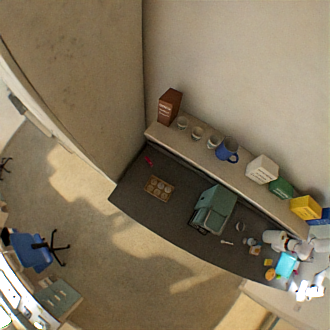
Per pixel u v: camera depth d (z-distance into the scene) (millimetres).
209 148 605
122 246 1649
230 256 896
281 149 471
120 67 409
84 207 1779
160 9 260
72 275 1395
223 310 1321
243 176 573
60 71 233
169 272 1564
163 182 1057
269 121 419
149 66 526
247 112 459
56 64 209
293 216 517
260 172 492
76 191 1845
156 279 1517
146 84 642
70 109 343
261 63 271
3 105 1432
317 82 180
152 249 1668
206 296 1433
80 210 1758
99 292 1357
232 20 206
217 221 718
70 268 1432
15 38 81
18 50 105
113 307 1286
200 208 844
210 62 375
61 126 349
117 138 719
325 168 336
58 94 273
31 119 1463
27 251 795
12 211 1559
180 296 1431
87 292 1328
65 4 104
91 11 164
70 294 1139
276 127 415
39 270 989
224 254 902
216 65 373
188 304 1381
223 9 188
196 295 1440
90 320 1124
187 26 290
